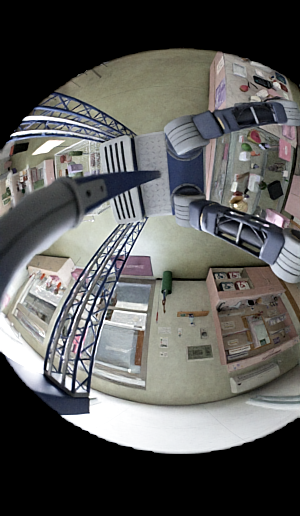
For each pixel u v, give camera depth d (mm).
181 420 315
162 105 766
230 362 1180
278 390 400
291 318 1515
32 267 1684
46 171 838
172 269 2501
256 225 225
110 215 1731
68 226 68
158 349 1451
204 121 198
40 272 1718
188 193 391
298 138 716
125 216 572
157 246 2138
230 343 1519
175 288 2461
